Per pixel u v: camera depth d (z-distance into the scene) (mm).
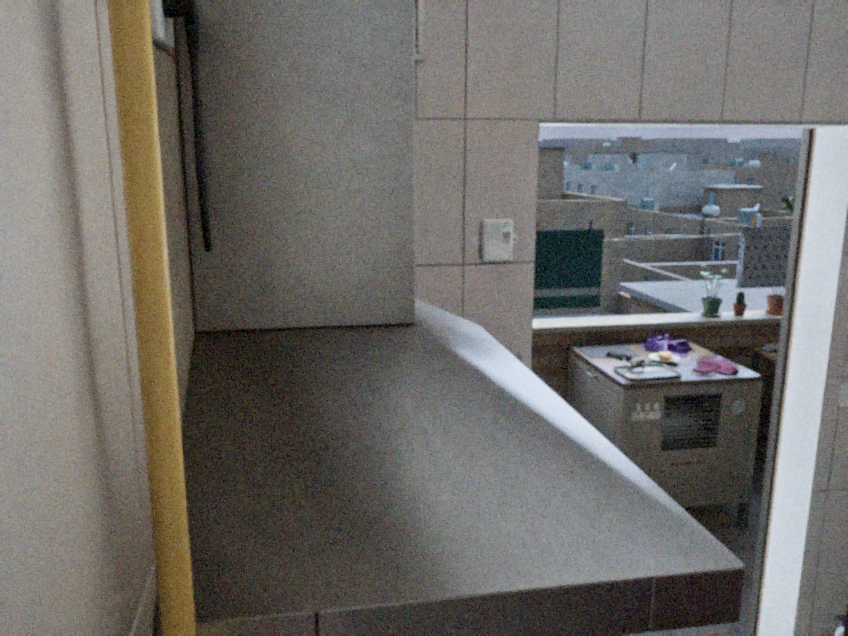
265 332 823
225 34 753
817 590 2533
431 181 2003
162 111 663
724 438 3858
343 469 670
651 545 625
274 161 788
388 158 807
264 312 821
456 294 2084
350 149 798
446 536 618
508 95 1988
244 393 741
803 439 2474
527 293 2119
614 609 602
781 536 2608
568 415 895
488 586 582
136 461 510
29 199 319
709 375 3828
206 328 814
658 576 603
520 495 659
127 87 392
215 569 578
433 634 578
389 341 825
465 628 582
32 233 321
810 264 2409
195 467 660
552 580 591
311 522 620
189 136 768
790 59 2101
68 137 379
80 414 381
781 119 2135
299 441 694
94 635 391
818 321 2382
